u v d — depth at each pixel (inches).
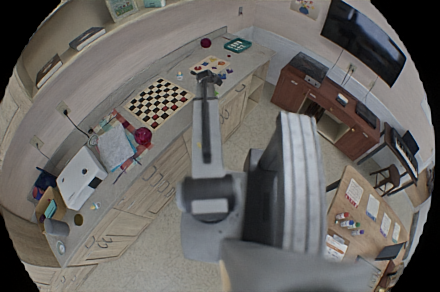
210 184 17.18
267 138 76.81
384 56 30.18
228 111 54.57
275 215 22.15
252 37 76.34
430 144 24.60
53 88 23.50
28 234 22.25
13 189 19.59
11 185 18.58
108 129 37.18
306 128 15.77
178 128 36.82
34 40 9.42
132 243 57.02
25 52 8.67
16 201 21.11
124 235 45.06
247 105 79.36
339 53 51.15
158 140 35.57
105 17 22.72
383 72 35.71
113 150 32.78
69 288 33.93
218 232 21.70
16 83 8.41
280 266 4.28
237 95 51.51
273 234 21.02
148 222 54.89
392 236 28.05
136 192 37.39
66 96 28.07
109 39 28.41
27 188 25.68
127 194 34.55
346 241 30.46
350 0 24.64
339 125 76.94
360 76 50.70
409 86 28.14
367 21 24.91
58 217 25.63
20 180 22.42
